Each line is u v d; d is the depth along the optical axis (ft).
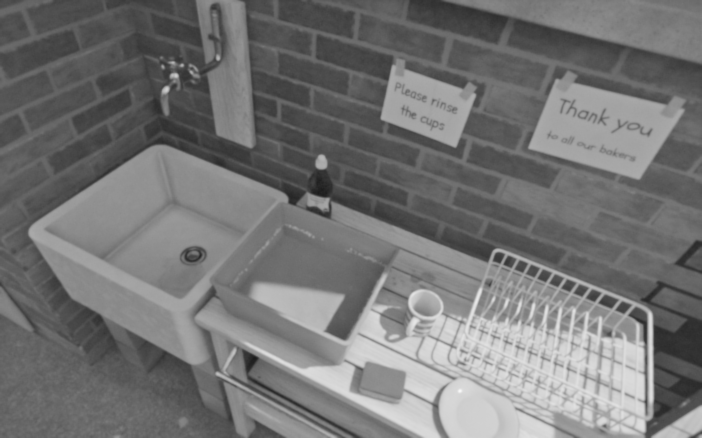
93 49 4.079
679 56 2.486
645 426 4.744
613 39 2.573
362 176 4.310
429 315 3.594
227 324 3.407
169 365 5.766
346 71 3.673
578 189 3.399
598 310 3.828
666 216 3.228
